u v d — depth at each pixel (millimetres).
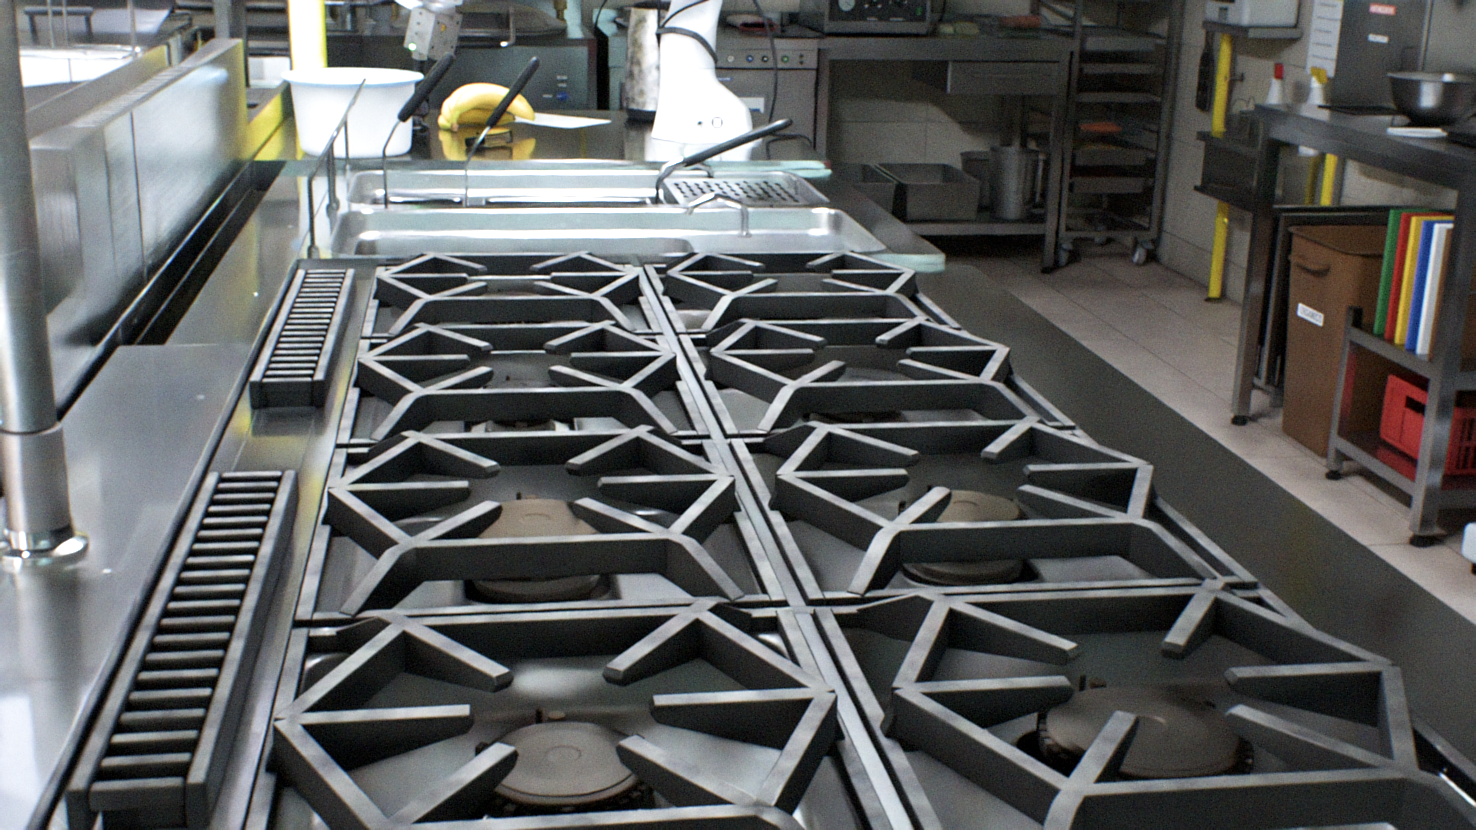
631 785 971
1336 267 4305
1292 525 1407
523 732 1023
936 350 1805
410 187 3033
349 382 1760
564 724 1035
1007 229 6560
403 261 2298
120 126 1888
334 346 1789
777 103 6177
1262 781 919
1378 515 4031
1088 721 1053
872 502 1602
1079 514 1339
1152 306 6134
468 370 1918
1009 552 1297
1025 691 1024
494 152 3172
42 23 3168
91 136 1743
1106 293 6327
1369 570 1314
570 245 2683
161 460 1453
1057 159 6509
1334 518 4004
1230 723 1000
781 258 2297
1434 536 3876
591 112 3815
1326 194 5384
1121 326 5824
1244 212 6139
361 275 2252
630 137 3423
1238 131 5777
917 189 6528
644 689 1184
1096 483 1435
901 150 7120
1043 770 924
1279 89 5507
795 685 1027
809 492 1357
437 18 3475
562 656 1112
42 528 1225
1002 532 1291
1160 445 1611
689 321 2298
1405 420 4085
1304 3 5673
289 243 2371
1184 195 6648
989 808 1067
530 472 1546
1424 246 3877
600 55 6390
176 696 998
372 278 2237
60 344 1590
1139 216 7097
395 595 1209
